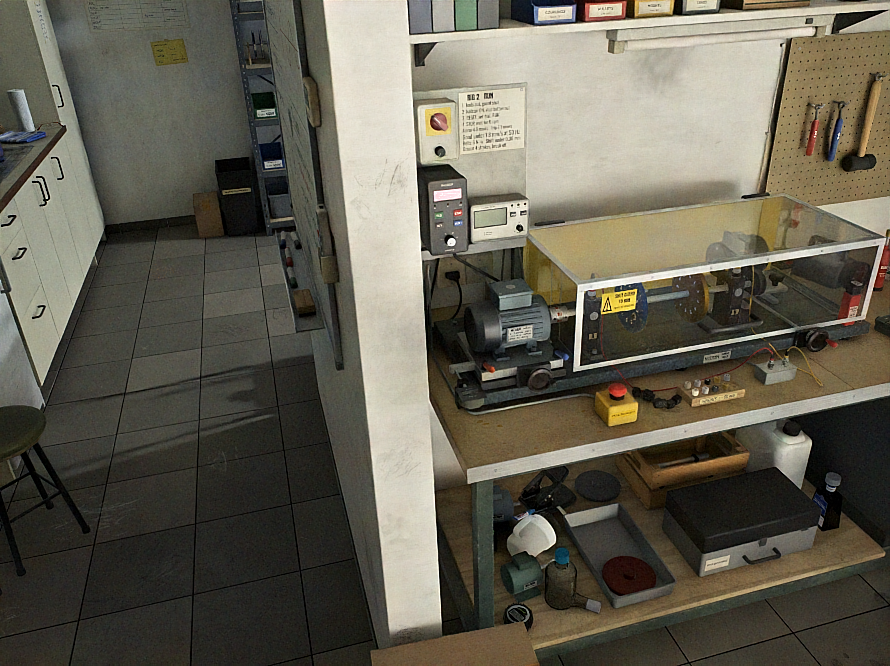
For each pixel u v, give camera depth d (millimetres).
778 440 2306
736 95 2154
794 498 2158
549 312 1731
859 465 2237
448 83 1915
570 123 2055
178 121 5135
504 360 1728
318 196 1479
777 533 2105
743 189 2308
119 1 4721
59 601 2337
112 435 3127
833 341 1807
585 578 2114
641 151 2153
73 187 4448
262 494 2758
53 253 3803
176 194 5351
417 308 1279
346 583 2361
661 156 2178
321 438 3057
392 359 1312
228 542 2542
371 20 1050
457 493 2455
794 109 2197
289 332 3899
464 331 1951
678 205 2271
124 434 3130
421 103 1603
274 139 5345
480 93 1682
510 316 1702
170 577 2410
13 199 3315
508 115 1723
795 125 2223
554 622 1982
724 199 2306
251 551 2500
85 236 4549
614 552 2195
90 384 3501
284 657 2125
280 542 2533
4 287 3058
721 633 2145
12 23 4106
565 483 2481
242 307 4188
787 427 2300
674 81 2082
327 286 1572
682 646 2110
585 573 2130
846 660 2052
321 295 1892
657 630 2162
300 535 2560
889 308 2085
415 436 1402
